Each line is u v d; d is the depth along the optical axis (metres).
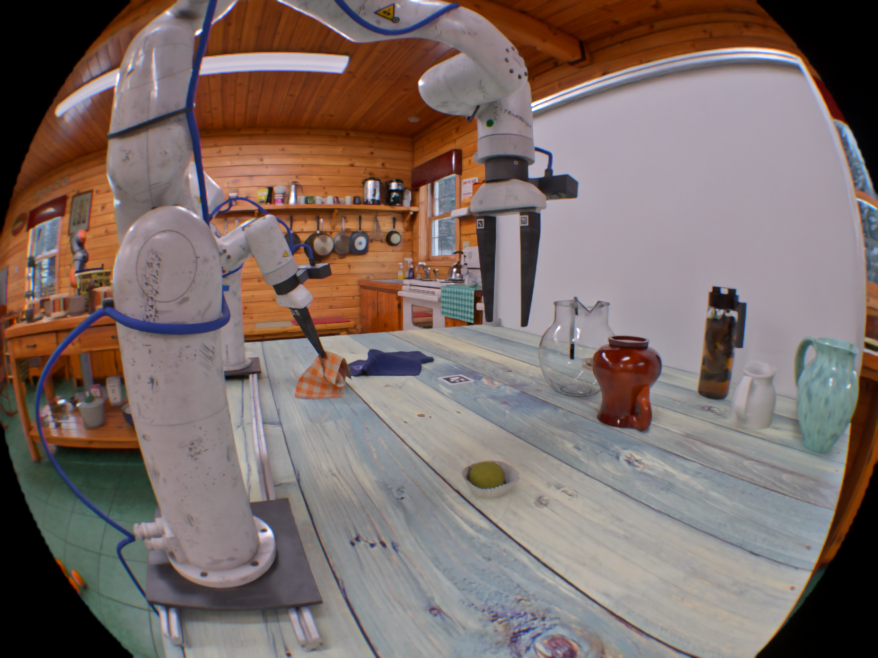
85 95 1.229
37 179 1.949
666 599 0.247
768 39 0.773
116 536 0.970
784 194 0.657
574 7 1.645
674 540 0.337
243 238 0.738
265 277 0.757
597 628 0.236
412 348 1.403
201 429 0.247
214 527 0.251
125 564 0.224
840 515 0.510
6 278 1.750
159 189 0.231
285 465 0.540
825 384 0.381
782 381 0.725
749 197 0.774
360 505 0.454
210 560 0.247
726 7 0.895
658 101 0.978
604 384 0.688
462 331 1.764
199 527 0.242
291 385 0.940
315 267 0.804
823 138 0.431
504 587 0.310
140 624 0.539
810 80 0.321
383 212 4.654
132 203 0.238
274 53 2.148
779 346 0.737
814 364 0.436
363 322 4.601
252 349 1.342
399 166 4.674
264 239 0.710
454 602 0.292
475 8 1.680
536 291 1.666
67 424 1.418
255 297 4.096
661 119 0.990
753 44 0.946
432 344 1.475
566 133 1.390
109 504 1.169
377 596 0.296
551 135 1.467
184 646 0.156
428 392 0.918
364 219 4.556
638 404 0.653
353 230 4.514
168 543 0.240
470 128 3.574
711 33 1.209
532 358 1.253
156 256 0.205
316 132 4.094
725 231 0.873
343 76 2.797
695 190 0.942
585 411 0.776
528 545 0.375
